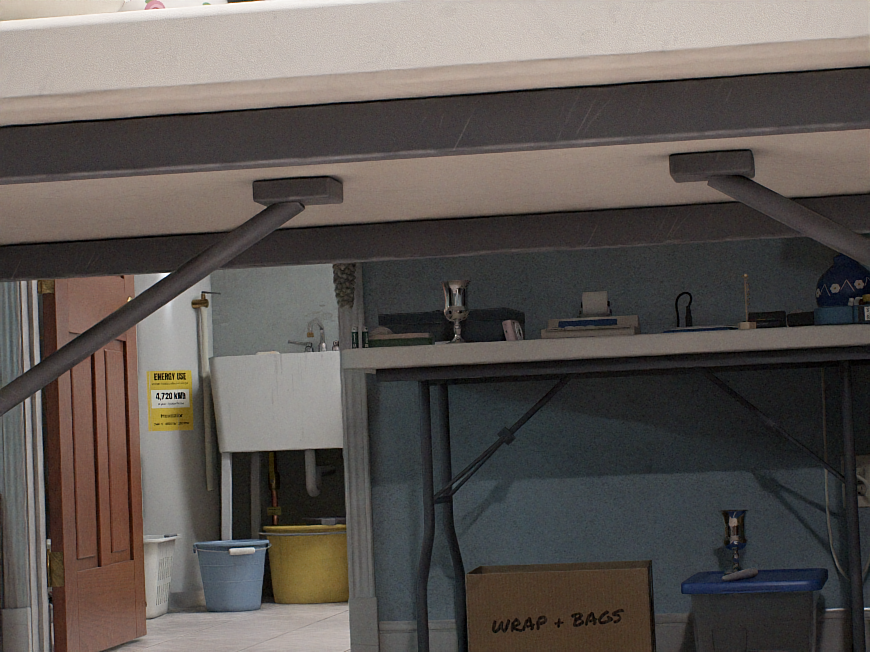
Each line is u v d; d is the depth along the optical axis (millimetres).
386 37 1059
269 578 8293
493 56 1049
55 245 1751
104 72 1082
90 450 6048
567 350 4763
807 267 5320
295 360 7708
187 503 7895
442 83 1065
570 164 1398
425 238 1699
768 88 1072
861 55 1035
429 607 5445
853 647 5171
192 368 7950
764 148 1360
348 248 1710
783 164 1445
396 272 5494
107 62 1082
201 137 1120
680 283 5371
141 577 6503
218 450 8362
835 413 5294
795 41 1025
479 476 5437
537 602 4915
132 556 6433
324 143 1109
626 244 1673
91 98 1085
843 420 4829
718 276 5356
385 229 1705
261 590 7578
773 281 5332
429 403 4994
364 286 5507
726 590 4785
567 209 1671
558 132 1089
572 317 5413
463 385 5453
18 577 5617
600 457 5387
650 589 4991
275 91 1072
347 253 1710
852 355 4703
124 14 1084
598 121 1085
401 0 1058
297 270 8338
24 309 5676
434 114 1100
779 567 5302
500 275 5449
